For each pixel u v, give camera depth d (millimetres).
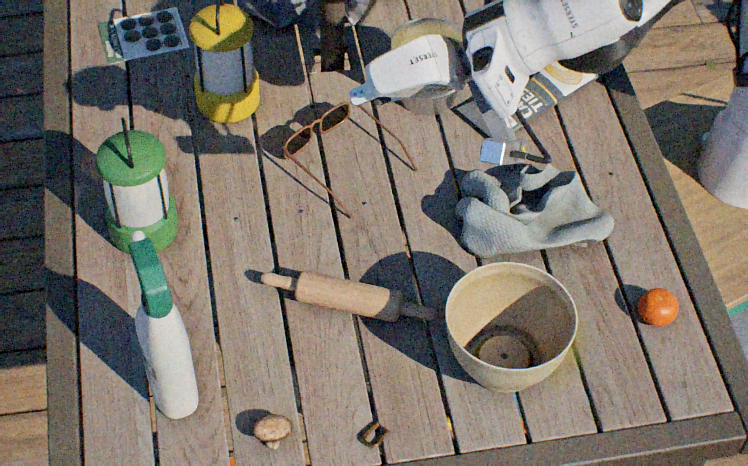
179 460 1510
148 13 2013
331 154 1829
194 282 1679
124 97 1895
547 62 1320
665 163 1980
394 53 1289
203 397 1567
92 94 1898
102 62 1942
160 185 1622
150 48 1956
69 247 1711
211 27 1746
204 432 1536
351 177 1801
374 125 1867
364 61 1956
